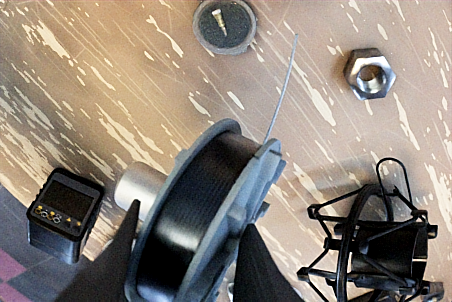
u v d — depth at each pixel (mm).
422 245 258
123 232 118
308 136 275
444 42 213
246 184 137
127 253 110
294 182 303
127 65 255
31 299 2380
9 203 1653
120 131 292
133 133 292
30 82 271
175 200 130
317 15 218
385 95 227
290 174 299
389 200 293
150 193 165
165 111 276
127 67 256
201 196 130
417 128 257
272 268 126
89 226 303
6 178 348
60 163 323
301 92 253
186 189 131
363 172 289
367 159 281
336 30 223
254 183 154
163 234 128
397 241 232
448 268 360
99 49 249
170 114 277
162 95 268
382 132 264
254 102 263
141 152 302
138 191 166
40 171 333
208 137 143
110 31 240
